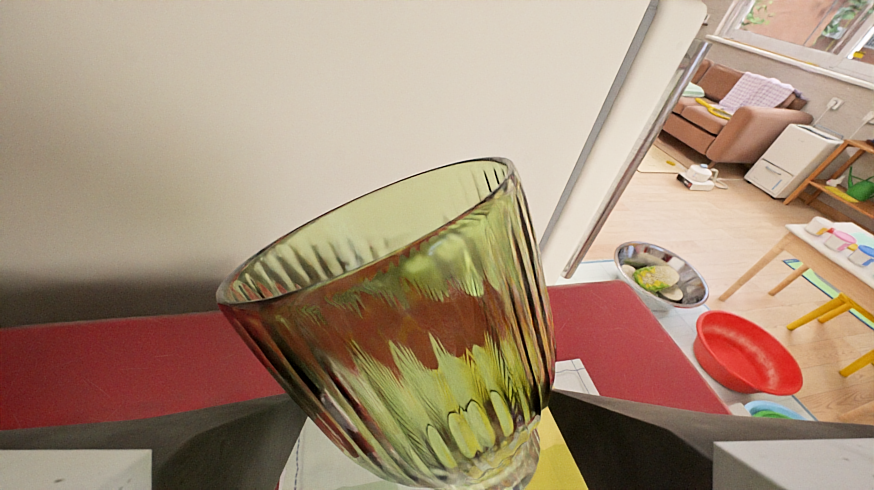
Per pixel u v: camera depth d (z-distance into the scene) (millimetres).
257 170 275
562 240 421
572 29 251
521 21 240
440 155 301
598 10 246
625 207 2405
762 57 3183
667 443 53
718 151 2889
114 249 297
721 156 2893
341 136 271
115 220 279
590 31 255
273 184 287
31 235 272
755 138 2817
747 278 1677
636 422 61
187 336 225
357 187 306
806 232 1467
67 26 192
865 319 1855
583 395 90
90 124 228
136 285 330
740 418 61
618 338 276
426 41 236
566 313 288
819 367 1558
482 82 264
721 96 3267
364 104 257
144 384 199
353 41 227
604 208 451
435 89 261
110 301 337
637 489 60
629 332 282
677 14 260
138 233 292
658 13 261
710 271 1988
